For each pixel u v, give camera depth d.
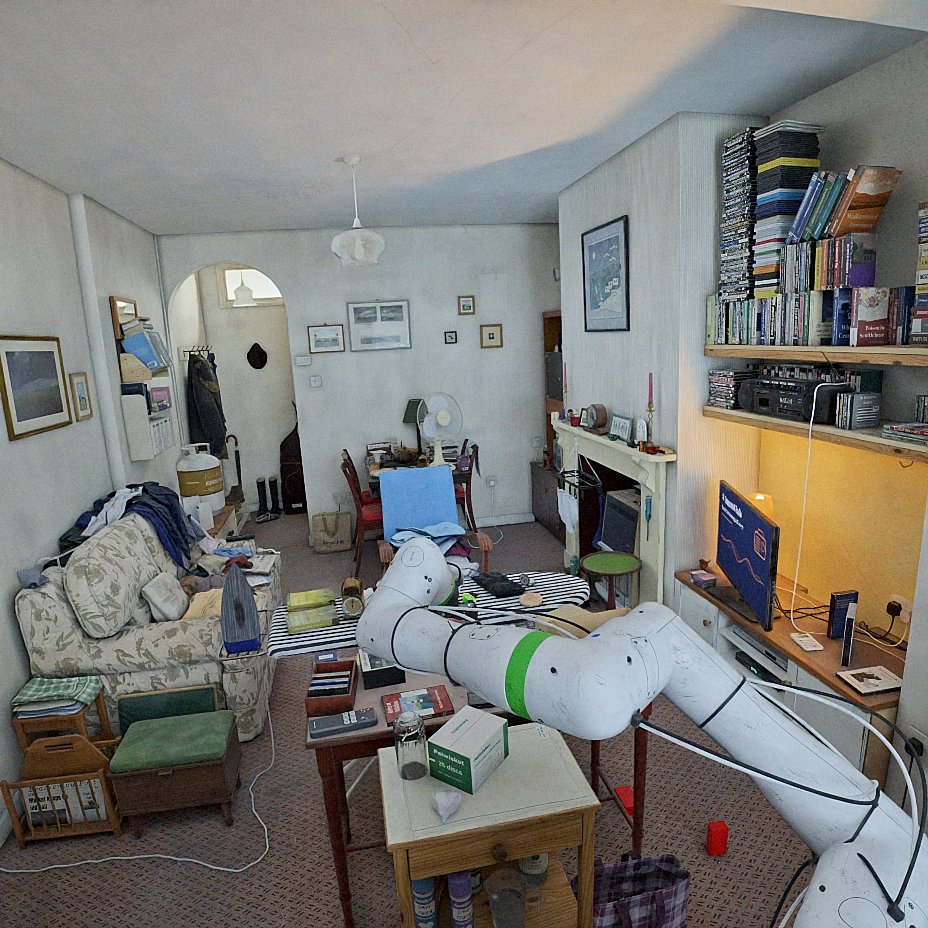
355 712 1.663
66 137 2.426
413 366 5.248
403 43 1.874
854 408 2.042
